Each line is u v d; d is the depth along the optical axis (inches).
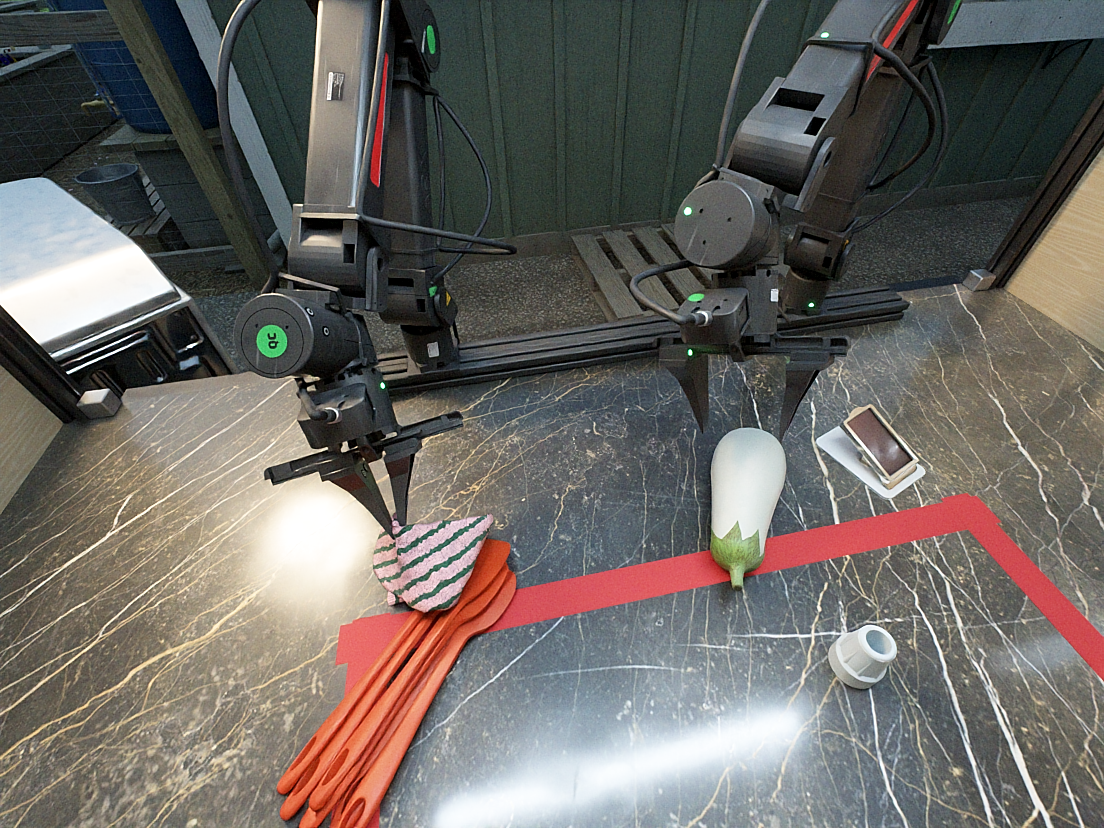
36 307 30.85
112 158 157.14
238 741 15.48
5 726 15.82
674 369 18.48
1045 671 16.72
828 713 15.89
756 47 91.41
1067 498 21.62
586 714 15.93
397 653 16.72
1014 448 23.66
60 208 38.49
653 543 20.24
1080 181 28.57
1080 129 27.27
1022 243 31.14
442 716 15.92
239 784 14.71
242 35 74.02
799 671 16.78
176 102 77.23
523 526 20.85
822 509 21.33
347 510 21.49
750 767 14.91
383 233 17.66
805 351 16.38
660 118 96.16
